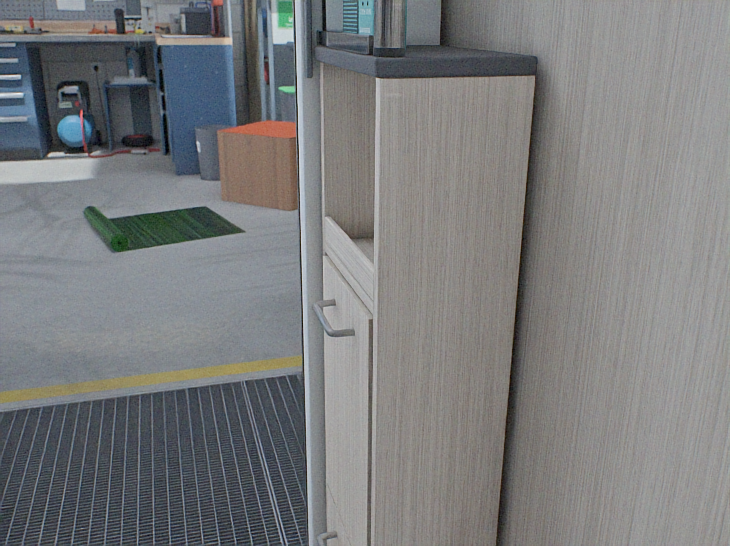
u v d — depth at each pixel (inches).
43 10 223.26
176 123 188.54
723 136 18.67
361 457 32.21
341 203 35.94
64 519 62.00
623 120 22.61
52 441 73.19
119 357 91.05
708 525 20.52
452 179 27.14
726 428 19.50
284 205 159.40
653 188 21.52
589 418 26.04
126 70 236.14
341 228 36.39
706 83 19.08
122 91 237.94
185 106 187.75
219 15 205.67
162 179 188.45
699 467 20.66
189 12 192.36
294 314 104.40
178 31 222.03
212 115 190.41
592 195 24.61
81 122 213.71
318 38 33.03
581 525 27.24
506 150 27.37
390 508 31.57
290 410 79.28
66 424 76.23
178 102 186.94
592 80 24.01
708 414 20.12
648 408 22.69
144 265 124.25
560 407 27.97
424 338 29.14
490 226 28.28
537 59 26.38
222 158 163.76
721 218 18.99
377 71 24.84
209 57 185.40
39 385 84.10
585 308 25.65
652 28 20.93
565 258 26.64
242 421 77.07
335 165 35.20
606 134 23.53
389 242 27.28
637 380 23.10
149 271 121.38
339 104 34.26
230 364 89.38
